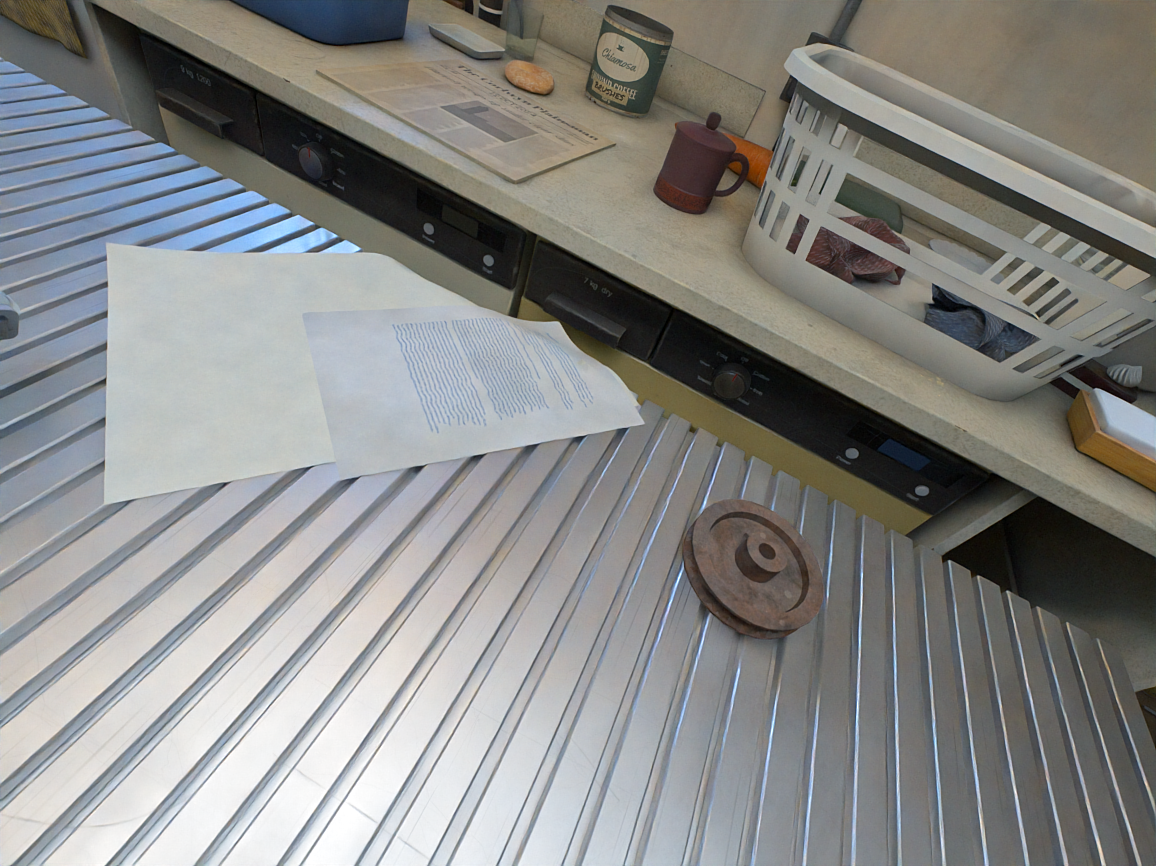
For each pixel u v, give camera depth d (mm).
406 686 339
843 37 968
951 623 507
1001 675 474
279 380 453
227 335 469
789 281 654
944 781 392
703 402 774
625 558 438
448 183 647
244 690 303
